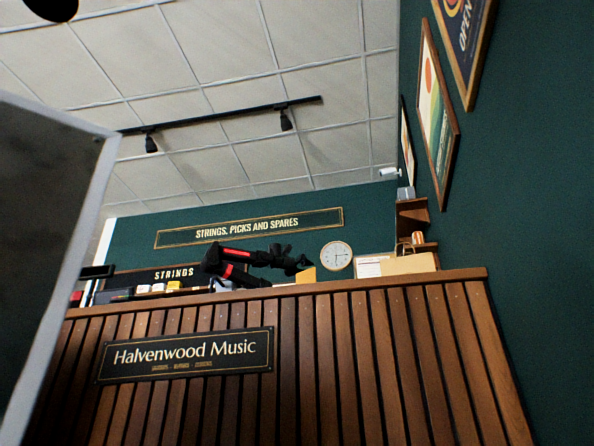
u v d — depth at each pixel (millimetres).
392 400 1165
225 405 1256
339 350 1268
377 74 2955
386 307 1311
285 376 1262
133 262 4160
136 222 4444
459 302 1270
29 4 2013
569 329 806
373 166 3837
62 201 540
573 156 707
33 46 2761
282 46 2749
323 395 1210
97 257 4295
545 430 1017
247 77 2951
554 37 731
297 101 3127
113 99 3125
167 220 4366
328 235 3835
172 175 3915
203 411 1278
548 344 913
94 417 1340
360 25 2632
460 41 1261
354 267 3580
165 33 2668
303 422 1184
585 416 804
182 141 3513
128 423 1311
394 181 4004
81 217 544
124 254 4241
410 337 1245
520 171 933
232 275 1654
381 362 1224
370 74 2953
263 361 1292
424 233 2590
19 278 474
